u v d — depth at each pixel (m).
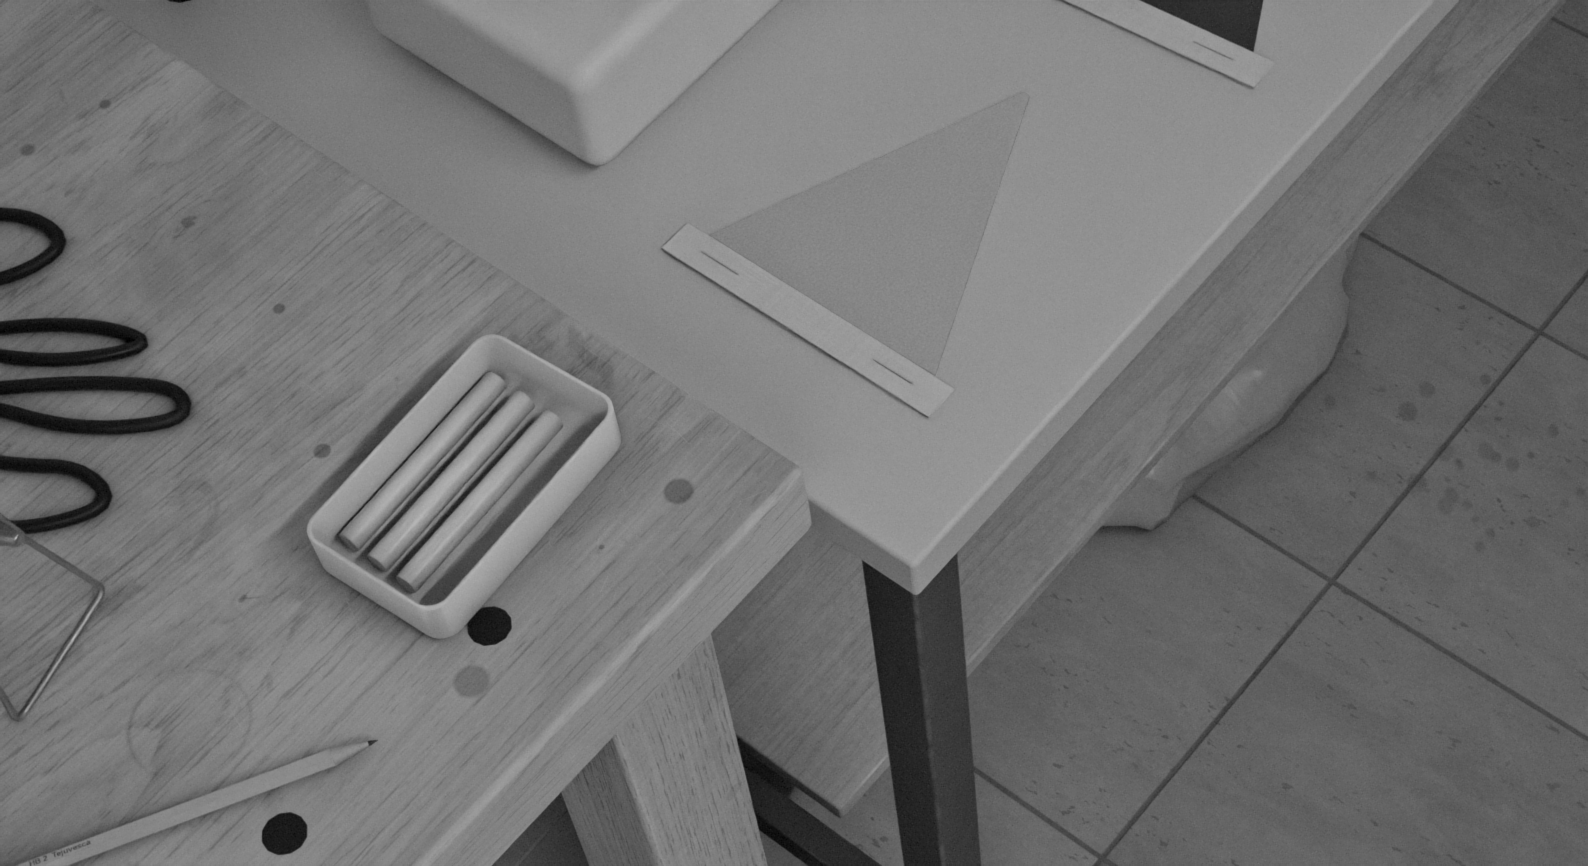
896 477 1.265
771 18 1.426
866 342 1.304
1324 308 2.168
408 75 1.426
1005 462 1.264
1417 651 2.080
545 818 1.531
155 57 1.314
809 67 1.405
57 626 1.143
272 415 1.192
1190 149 1.354
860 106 1.388
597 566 1.136
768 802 1.862
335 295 1.225
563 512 1.148
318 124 1.413
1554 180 2.310
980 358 1.297
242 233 1.250
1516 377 2.206
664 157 1.381
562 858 1.563
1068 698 2.084
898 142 1.373
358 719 1.106
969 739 1.546
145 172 1.275
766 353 1.309
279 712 1.111
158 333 1.223
